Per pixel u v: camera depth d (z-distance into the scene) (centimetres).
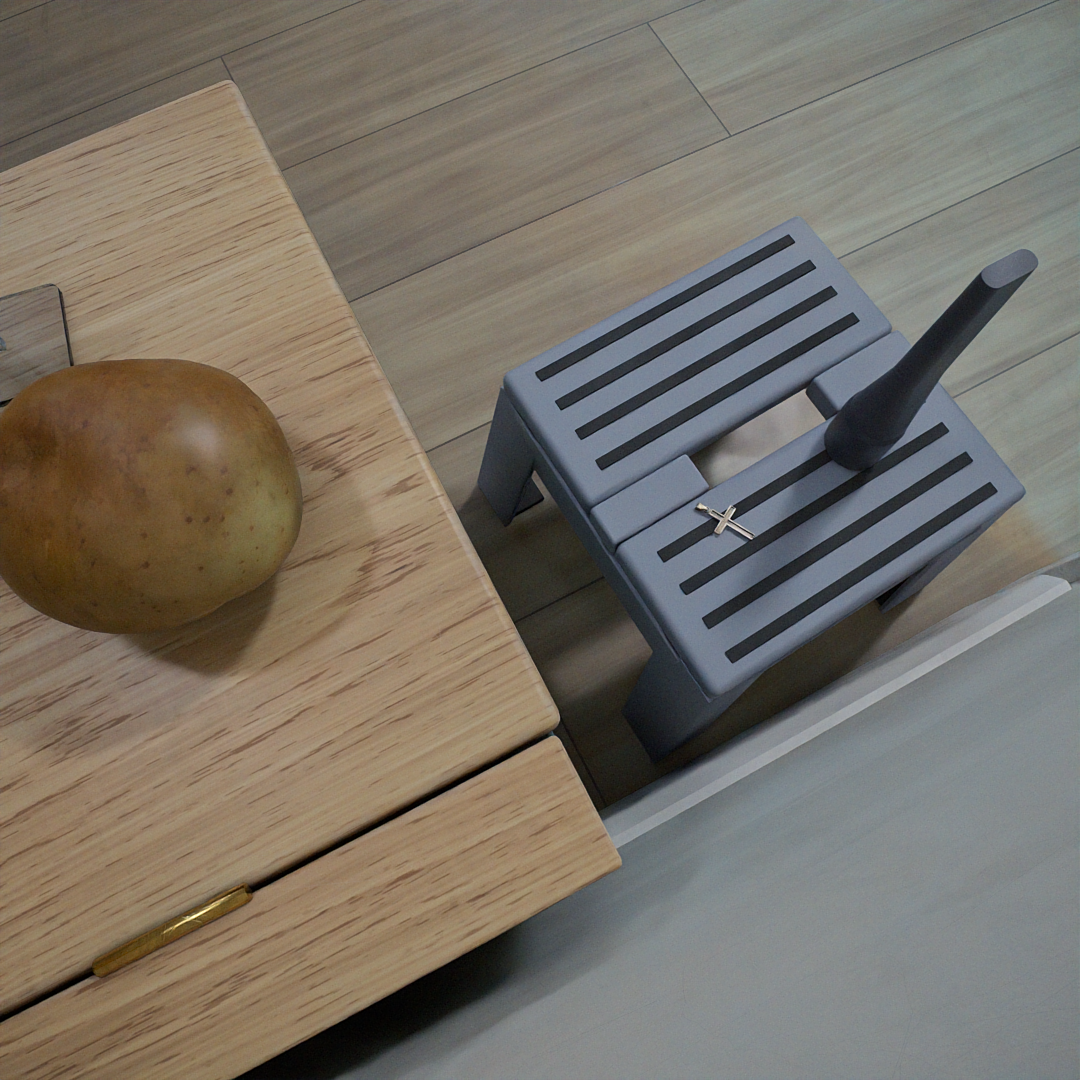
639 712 65.4
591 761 69.8
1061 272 83.5
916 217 85.4
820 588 50.5
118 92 90.5
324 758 26.4
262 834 25.7
